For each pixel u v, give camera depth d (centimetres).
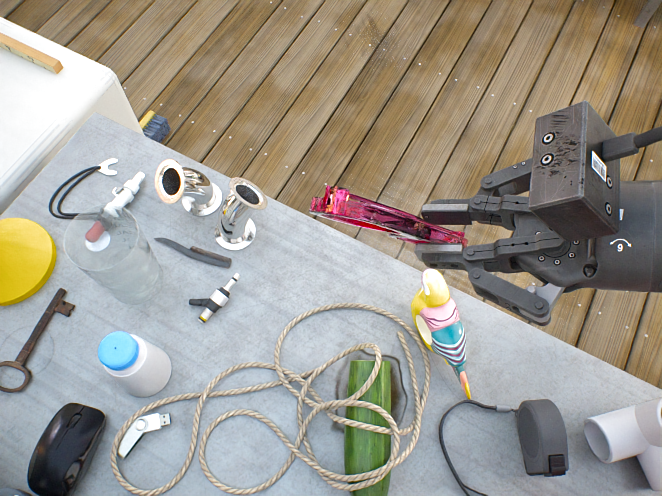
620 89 199.8
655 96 198.4
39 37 98.9
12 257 67.5
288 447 61.8
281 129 188.8
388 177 181.9
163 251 72.7
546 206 30.4
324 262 72.5
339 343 67.9
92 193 76.2
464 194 179.3
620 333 160.6
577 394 65.9
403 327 68.6
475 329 69.0
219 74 198.6
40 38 98.8
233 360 66.8
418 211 176.4
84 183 76.8
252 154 184.3
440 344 63.2
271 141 186.6
